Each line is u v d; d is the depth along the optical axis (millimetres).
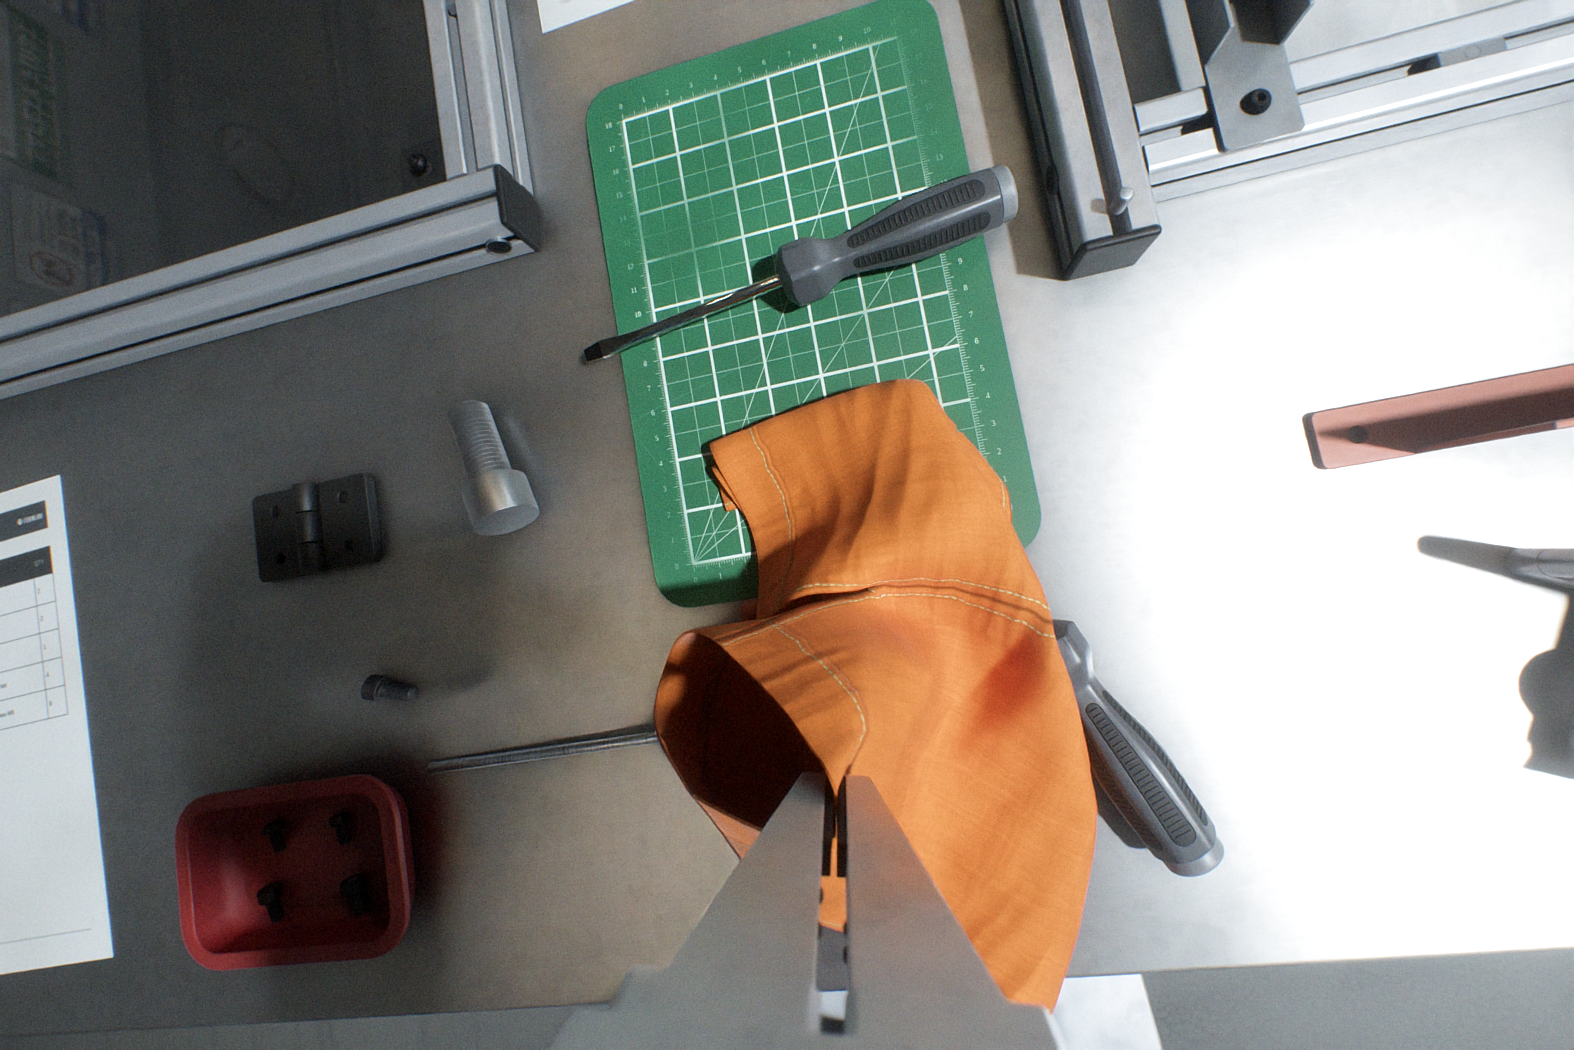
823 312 286
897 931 98
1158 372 262
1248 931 245
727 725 254
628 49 315
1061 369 269
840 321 285
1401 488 244
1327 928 240
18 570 366
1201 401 259
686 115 304
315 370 338
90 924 342
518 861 300
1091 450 265
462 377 321
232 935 313
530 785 302
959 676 245
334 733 323
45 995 346
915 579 235
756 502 280
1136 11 272
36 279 377
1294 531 250
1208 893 248
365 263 302
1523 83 223
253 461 341
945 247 263
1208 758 250
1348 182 254
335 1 350
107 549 356
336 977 314
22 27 392
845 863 127
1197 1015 979
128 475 356
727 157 299
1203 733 251
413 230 296
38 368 346
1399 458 245
